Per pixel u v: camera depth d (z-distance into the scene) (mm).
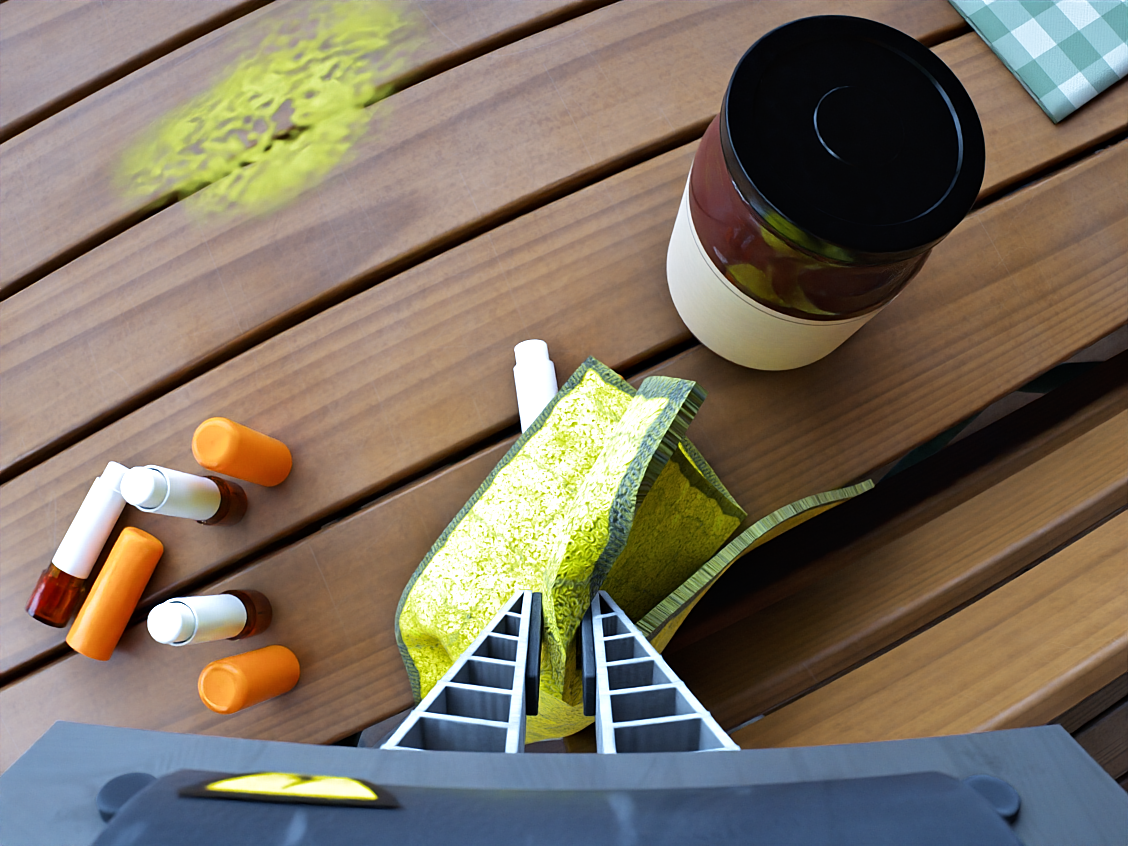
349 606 295
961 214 186
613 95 332
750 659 268
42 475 303
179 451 305
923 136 191
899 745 75
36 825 59
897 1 343
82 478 303
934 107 193
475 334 313
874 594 272
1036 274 320
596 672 125
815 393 310
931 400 310
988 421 1044
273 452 285
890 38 195
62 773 66
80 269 318
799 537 366
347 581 297
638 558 250
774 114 192
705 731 108
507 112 330
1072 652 183
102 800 61
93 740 72
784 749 75
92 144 329
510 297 316
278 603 295
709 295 252
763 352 269
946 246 321
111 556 280
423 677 285
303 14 340
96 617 274
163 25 340
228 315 315
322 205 323
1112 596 196
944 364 312
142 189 325
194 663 291
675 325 314
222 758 71
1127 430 298
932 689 199
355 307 315
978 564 256
